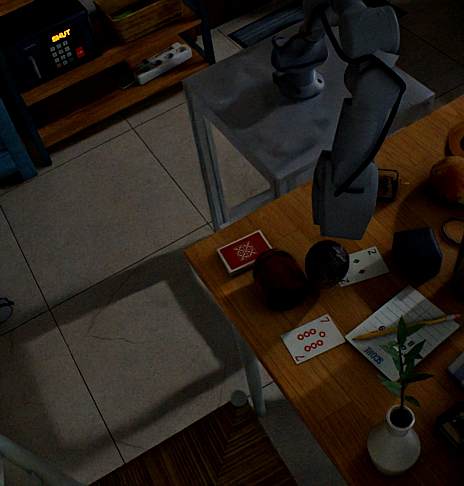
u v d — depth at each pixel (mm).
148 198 2329
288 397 987
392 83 886
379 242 1130
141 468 1251
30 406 1891
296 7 2888
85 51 2343
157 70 2574
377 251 1118
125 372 1903
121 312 2041
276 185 1372
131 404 1834
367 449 911
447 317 1000
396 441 811
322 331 1043
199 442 1261
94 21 2558
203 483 1214
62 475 1140
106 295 2094
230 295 1122
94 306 2076
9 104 2654
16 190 2491
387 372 971
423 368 970
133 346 1954
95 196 2387
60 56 2306
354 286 1085
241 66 1603
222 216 1996
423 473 874
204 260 1180
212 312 1976
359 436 925
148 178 2392
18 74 2310
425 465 880
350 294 1076
